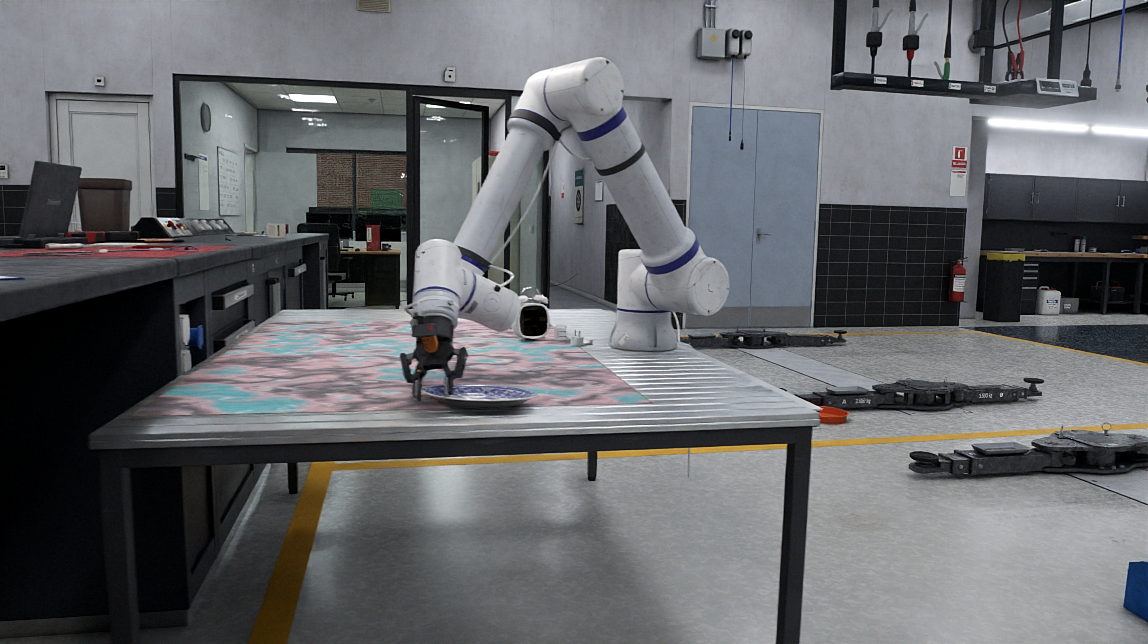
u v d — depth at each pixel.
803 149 8.602
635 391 1.686
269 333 2.443
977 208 9.908
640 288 2.210
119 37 7.014
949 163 9.012
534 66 7.859
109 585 1.305
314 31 7.373
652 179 1.965
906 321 9.113
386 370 1.871
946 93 4.308
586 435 1.439
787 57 8.432
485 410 1.499
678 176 8.317
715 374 1.901
